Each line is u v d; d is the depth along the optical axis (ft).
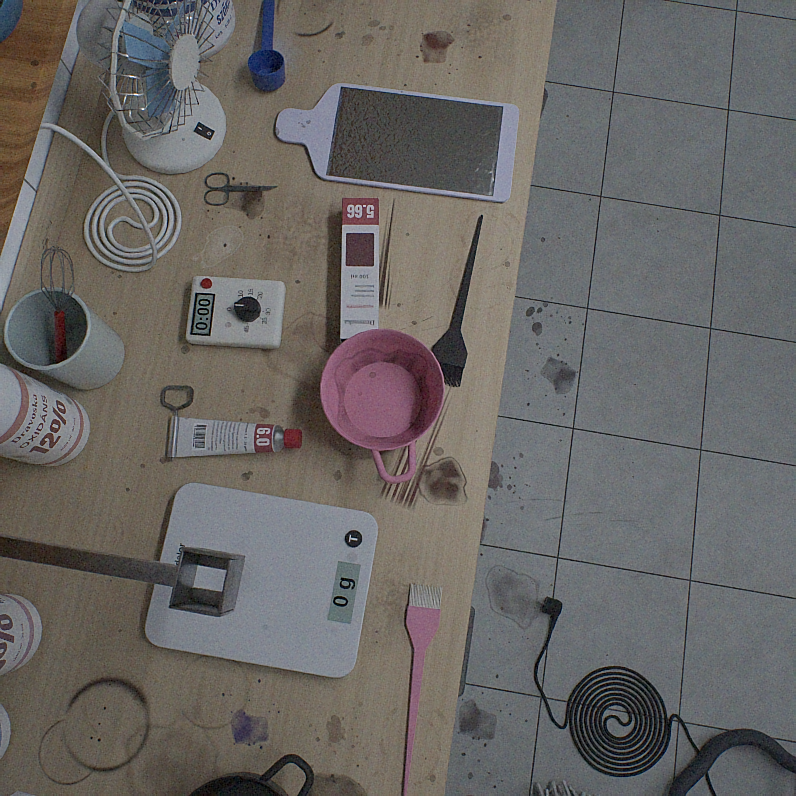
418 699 2.437
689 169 6.053
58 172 2.704
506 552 5.386
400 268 2.776
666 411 5.621
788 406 5.638
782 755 4.946
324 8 3.012
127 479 2.599
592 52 6.276
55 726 2.426
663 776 5.077
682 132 6.124
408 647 2.489
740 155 6.084
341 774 2.403
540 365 5.688
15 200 1.702
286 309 2.738
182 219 2.810
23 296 2.375
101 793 2.384
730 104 6.183
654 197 5.997
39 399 2.239
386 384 2.657
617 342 5.733
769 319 5.785
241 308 2.608
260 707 2.444
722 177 6.040
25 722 2.427
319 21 2.999
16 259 2.608
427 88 2.939
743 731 4.997
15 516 2.568
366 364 2.670
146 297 2.742
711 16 6.363
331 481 2.605
